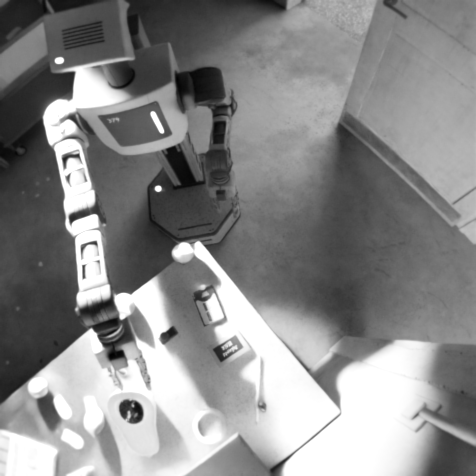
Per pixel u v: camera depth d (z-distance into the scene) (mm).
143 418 838
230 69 2317
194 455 856
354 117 1929
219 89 882
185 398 905
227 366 920
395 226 1888
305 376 893
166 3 2612
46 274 2008
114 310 611
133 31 832
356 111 1873
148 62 846
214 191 1139
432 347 754
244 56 2342
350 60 2254
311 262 1878
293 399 878
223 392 901
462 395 504
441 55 1150
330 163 2037
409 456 474
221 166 1046
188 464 850
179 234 1720
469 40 1006
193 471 449
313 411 863
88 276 664
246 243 1944
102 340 640
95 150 2230
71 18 606
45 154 2271
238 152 2115
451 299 1736
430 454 436
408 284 1788
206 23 2485
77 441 889
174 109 914
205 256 1016
